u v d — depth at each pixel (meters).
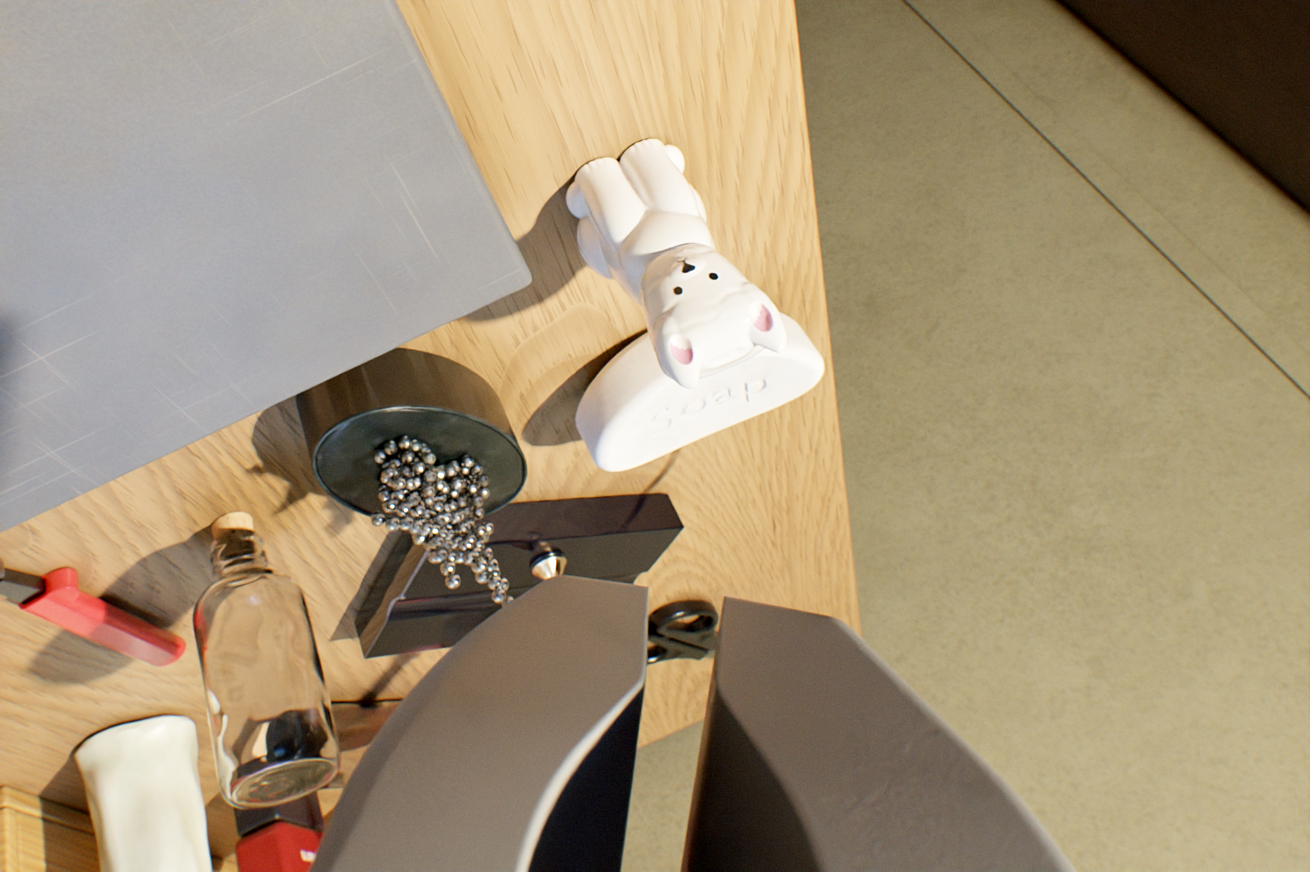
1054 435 0.866
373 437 0.368
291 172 0.273
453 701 0.114
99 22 0.228
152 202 0.266
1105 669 0.763
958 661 0.792
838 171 1.071
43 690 0.473
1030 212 0.986
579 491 0.496
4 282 0.270
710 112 0.347
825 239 1.030
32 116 0.239
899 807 0.103
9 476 0.322
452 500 0.386
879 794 0.105
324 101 0.261
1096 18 1.066
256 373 0.324
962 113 1.070
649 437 0.422
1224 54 0.921
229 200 0.273
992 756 0.752
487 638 0.127
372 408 0.358
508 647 0.126
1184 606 0.772
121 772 0.505
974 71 1.095
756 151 0.367
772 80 0.346
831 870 0.095
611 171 0.342
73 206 0.260
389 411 0.361
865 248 1.012
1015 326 0.928
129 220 0.268
